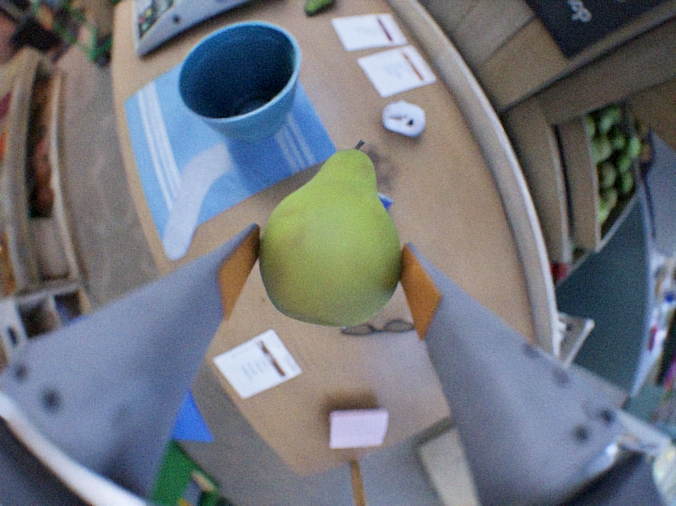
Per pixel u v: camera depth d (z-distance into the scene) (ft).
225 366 1.455
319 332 1.518
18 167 1.911
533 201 1.507
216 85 1.157
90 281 3.744
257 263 1.461
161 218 1.372
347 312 0.301
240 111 1.356
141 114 1.306
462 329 0.194
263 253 0.319
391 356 1.577
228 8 1.326
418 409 1.627
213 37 0.859
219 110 1.265
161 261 1.387
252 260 0.330
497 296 1.652
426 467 4.010
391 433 1.615
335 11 1.427
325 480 4.556
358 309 0.302
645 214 2.010
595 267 3.481
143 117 1.310
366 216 0.293
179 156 1.368
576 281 4.132
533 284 1.592
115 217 3.822
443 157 1.559
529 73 0.944
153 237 1.374
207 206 1.407
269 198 1.452
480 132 1.497
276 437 1.518
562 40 0.612
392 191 1.530
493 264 1.635
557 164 1.180
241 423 4.279
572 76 0.741
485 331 0.179
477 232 1.608
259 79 1.291
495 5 0.813
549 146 1.155
